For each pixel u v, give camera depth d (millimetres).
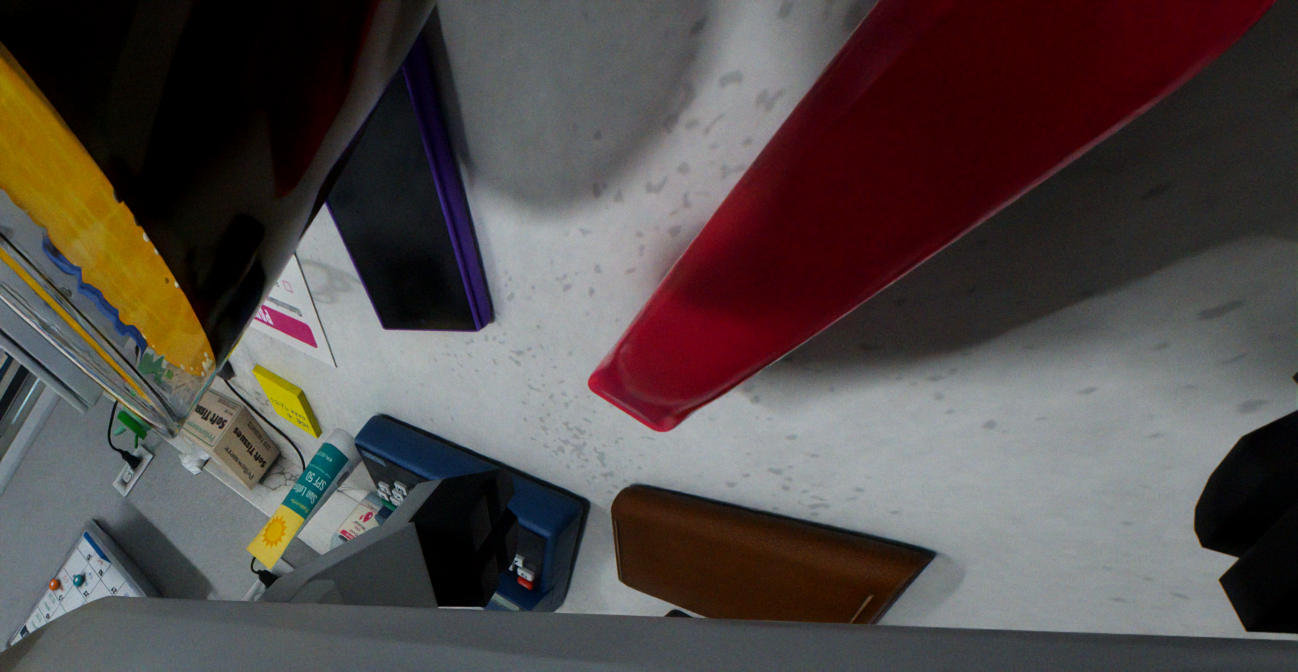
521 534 299
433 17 132
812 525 184
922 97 59
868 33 59
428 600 75
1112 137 80
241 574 791
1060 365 105
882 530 166
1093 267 92
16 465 1388
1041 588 146
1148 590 128
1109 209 86
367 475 533
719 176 118
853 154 67
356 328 294
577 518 277
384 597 72
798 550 181
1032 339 105
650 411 148
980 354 113
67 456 1237
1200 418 98
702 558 220
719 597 236
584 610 420
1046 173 59
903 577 161
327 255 254
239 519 823
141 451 1035
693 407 135
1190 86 73
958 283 106
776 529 186
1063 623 150
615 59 114
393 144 163
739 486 193
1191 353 92
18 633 1147
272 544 504
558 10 114
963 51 54
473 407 277
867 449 147
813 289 86
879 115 62
